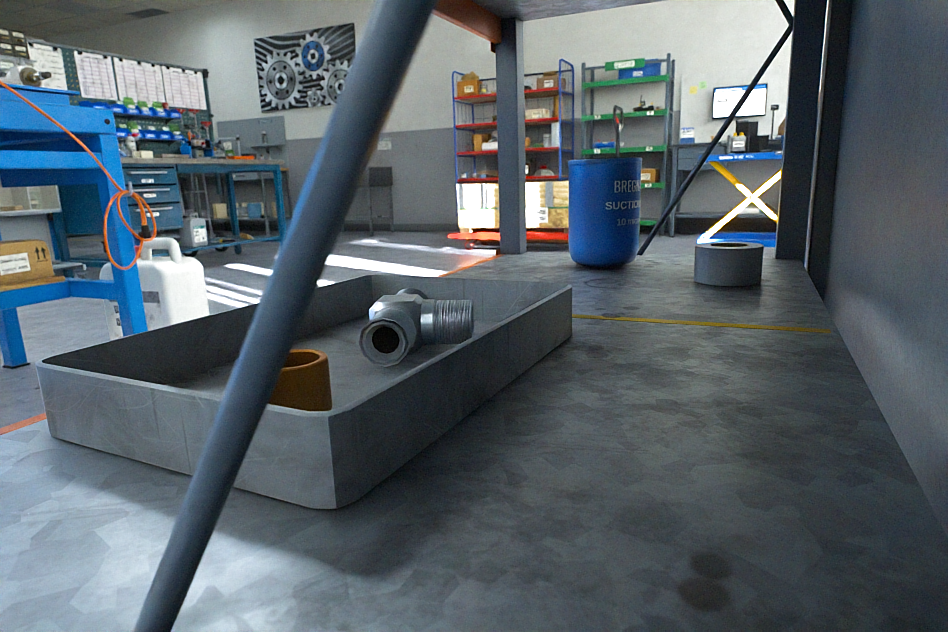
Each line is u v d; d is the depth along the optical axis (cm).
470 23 82.2
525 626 17.3
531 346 40.4
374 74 10.2
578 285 69.6
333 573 20.0
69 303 381.5
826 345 43.0
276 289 11.9
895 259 44.9
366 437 24.6
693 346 44.0
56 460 29.2
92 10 875.3
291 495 24.3
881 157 52.2
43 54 444.8
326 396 32.5
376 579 19.6
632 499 23.8
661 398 34.2
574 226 81.0
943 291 33.7
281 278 11.8
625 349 43.9
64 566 20.9
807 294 60.2
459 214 580.2
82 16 905.7
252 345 12.5
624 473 25.9
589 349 44.2
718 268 65.6
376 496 24.7
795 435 28.9
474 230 586.8
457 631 17.2
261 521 23.2
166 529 22.9
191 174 883.9
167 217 470.7
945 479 31.4
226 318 42.5
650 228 691.7
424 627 17.4
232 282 440.6
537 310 40.9
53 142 212.5
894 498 23.2
